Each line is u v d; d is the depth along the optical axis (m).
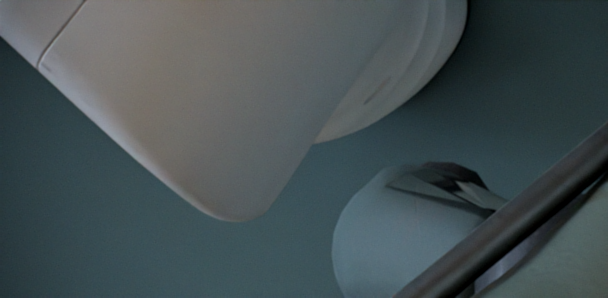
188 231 0.331
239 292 0.330
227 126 0.177
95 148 0.333
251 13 0.171
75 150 0.333
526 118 0.315
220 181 0.181
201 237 0.330
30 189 0.336
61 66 0.173
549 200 0.090
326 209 0.325
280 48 0.174
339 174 0.323
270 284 0.329
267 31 0.172
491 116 0.316
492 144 0.317
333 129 0.263
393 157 0.321
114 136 0.175
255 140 0.181
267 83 0.176
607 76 0.311
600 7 0.310
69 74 0.173
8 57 0.334
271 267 0.328
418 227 0.134
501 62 0.315
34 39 0.173
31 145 0.335
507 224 0.089
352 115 0.261
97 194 0.334
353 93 0.245
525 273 0.087
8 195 0.337
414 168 0.142
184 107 0.173
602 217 0.087
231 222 0.329
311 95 0.184
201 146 0.176
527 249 0.127
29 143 0.335
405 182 0.139
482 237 0.088
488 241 0.088
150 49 0.171
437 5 0.278
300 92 0.181
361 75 0.238
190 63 0.172
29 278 0.339
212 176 0.180
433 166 0.146
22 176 0.336
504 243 0.089
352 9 0.177
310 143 0.200
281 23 0.173
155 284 0.333
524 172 0.316
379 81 0.254
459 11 0.302
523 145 0.316
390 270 0.135
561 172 0.090
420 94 0.318
